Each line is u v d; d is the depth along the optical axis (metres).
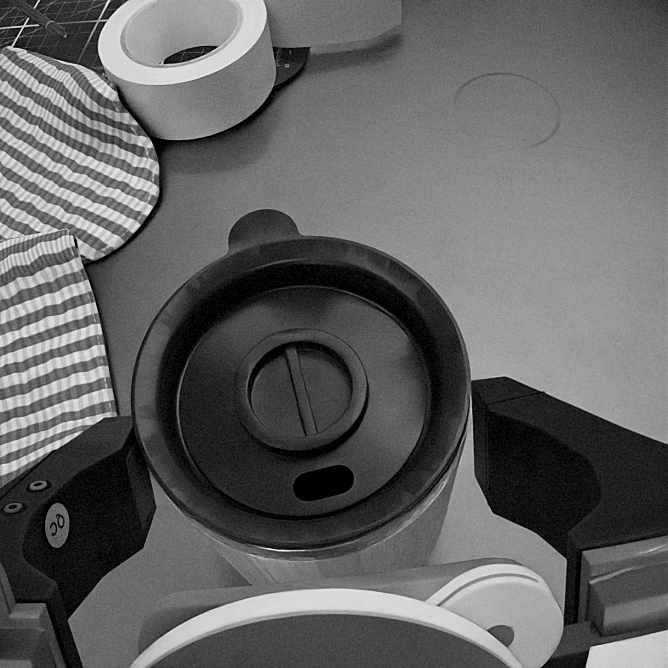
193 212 0.339
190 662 0.074
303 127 0.359
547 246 0.317
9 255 0.309
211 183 0.346
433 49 0.380
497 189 0.333
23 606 0.107
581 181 0.333
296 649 0.072
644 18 0.386
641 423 0.277
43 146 0.355
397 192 0.336
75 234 0.331
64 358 0.301
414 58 0.377
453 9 0.395
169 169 0.352
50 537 0.141
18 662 0.097
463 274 0.313
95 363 0.299
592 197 0.328
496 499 0.170
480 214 0.327
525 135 0.348
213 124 0.350
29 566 0.118
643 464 0.132
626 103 0.355
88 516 0.156
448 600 0.085
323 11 0.362
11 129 0.361
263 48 0.343
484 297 0.307
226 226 0.333
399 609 0.080
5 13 0.424
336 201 0.336
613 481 0.128
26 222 0.337
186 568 0.263
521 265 0.314
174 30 0.375
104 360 0.301
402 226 0.327
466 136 0.349
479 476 0.185
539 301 0.305
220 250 0.327
